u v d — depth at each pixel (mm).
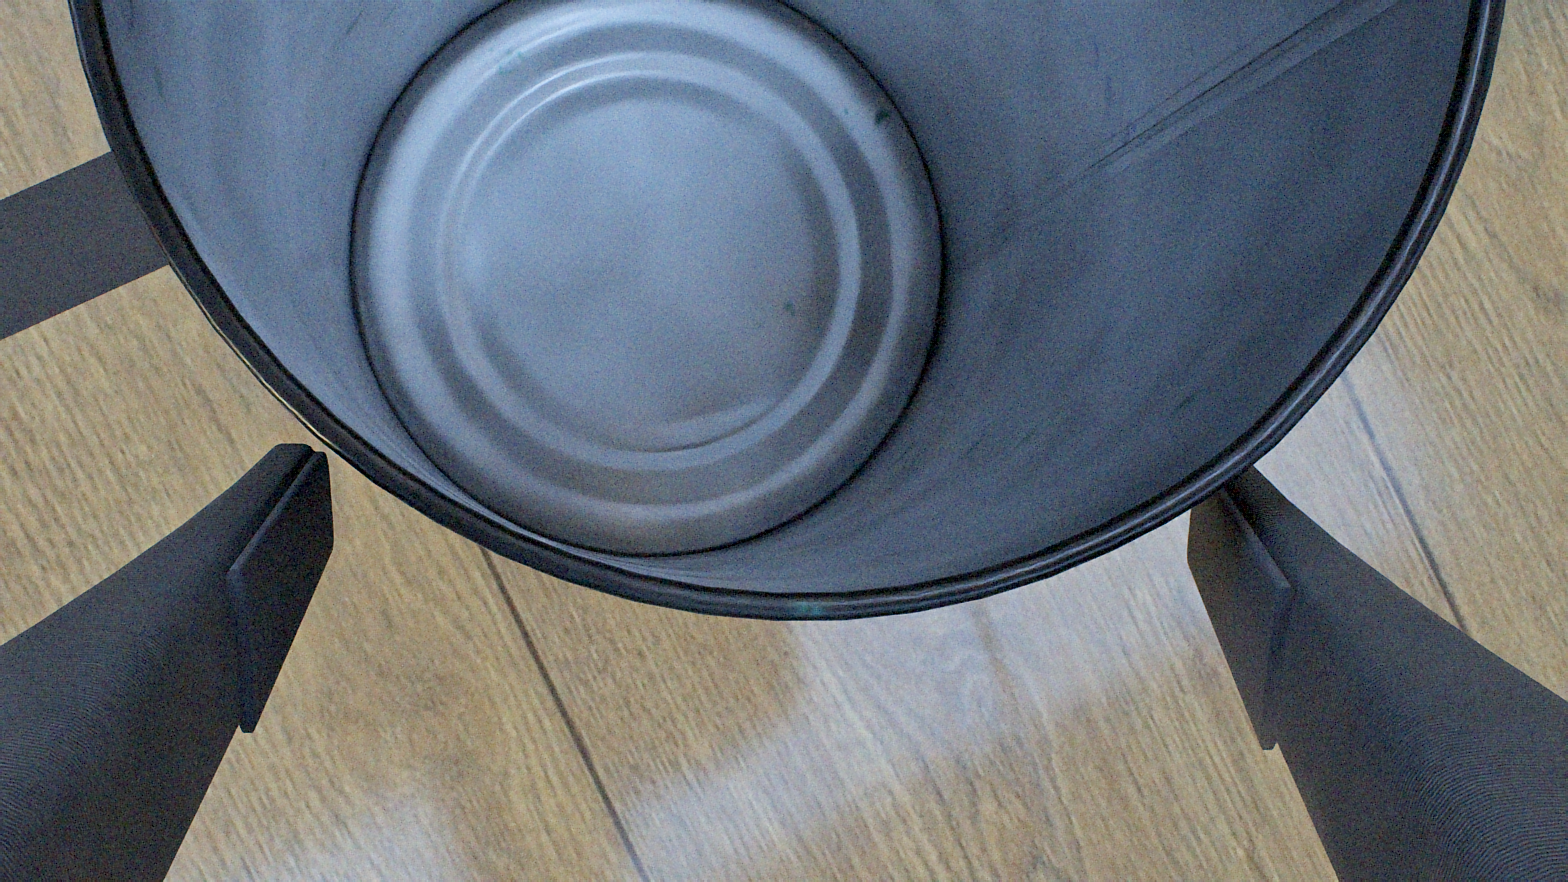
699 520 341
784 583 170
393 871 340
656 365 341
